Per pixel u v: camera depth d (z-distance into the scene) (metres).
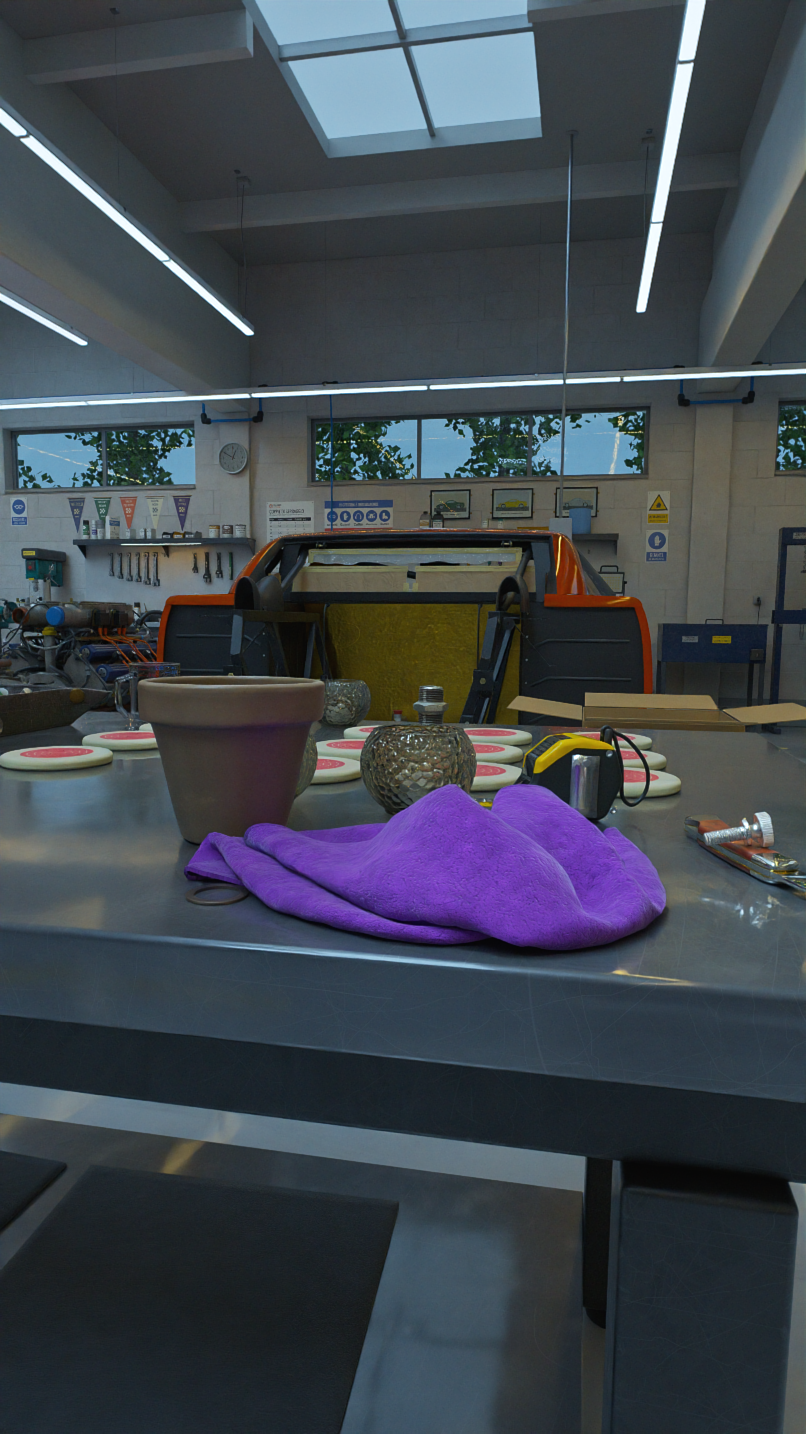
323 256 8.370
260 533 8.900
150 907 0.417
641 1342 0.418
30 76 5.304
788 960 0.357
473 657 3.805
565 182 6.700
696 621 8.100
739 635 7.464
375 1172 1.227
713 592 8.041
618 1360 0.422
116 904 0.420
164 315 6.944
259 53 5.382
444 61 5.660
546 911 0.361
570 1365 0.908
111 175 6.280
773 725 7.691
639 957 0.359
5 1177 1.197
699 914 0.414
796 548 7.914
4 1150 1.269
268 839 0.463
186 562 8.996
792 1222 0.397
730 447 7.871
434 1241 1.090
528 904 0.363
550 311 8.101
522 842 0.386
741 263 5.694
